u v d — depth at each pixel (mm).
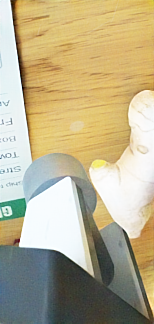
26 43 218
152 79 259
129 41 232
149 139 258
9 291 76
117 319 90
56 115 266
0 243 380
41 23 211
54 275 81
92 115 273
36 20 209
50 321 73
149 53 242
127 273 147
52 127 274
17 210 340
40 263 82
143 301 138
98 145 299
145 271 502
